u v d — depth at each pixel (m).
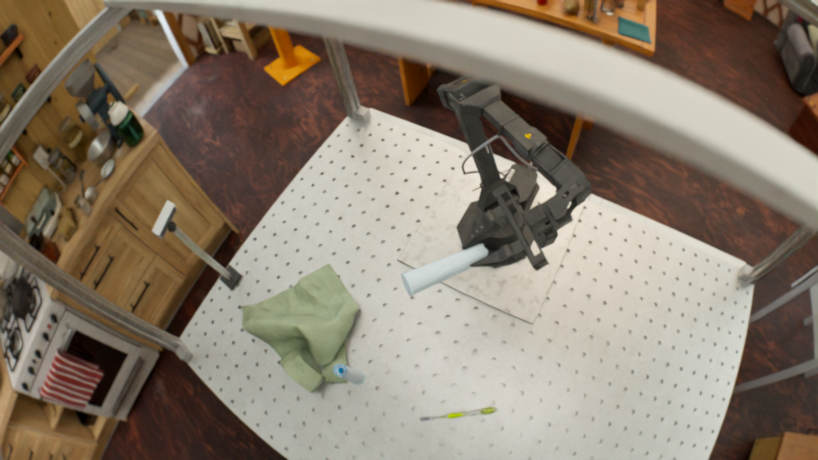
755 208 1.737
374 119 1.321
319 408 0.772
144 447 1.132
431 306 0.933
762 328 1.291
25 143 0.902
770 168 0.111
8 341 0.632
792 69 2.290
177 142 2.500
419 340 0.876
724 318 0.770
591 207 1.049
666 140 0.136
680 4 3.211
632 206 1.881
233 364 0.837
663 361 0.747
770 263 0.703
